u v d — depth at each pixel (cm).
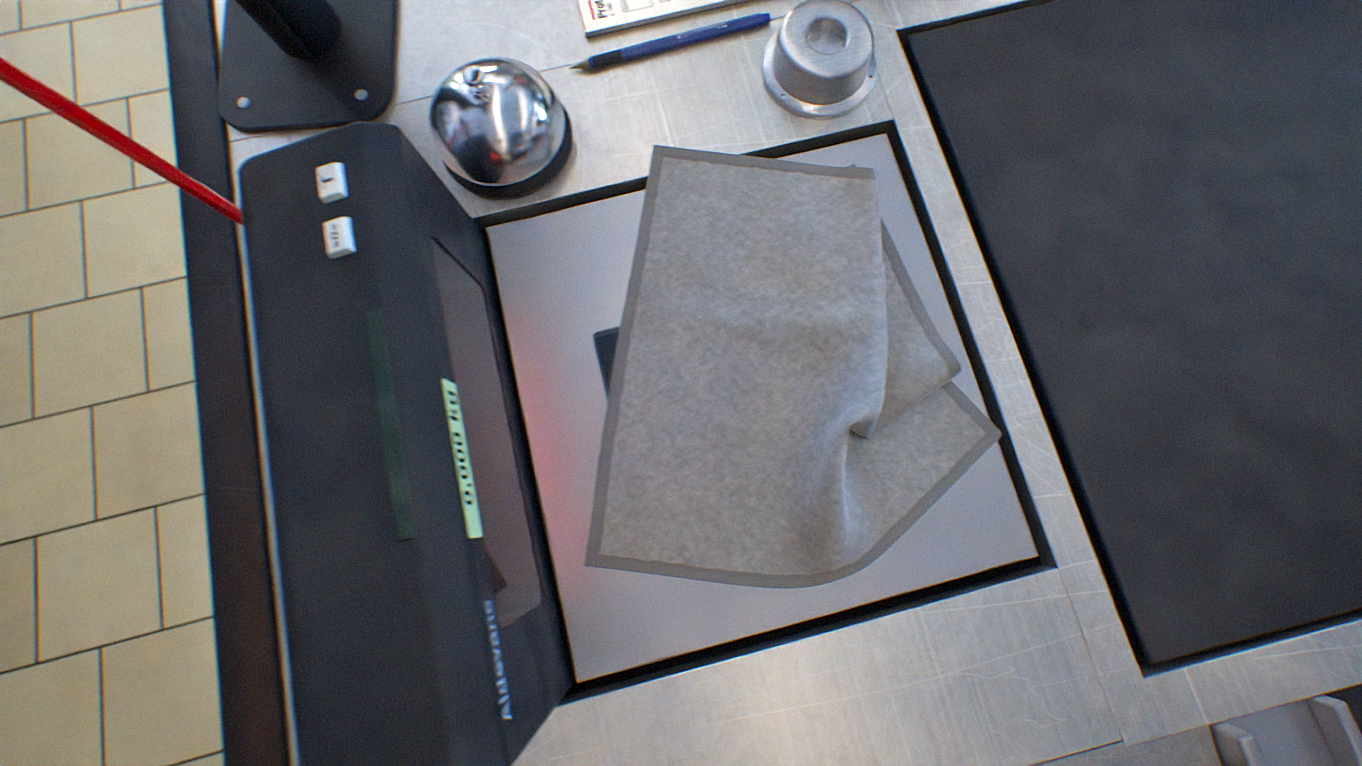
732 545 37.9
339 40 45.3
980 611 37.1
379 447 26.8
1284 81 44.8
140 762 109.2
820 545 36.8
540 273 41.9
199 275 41.7
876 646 36.7
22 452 121.2
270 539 38.2
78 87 138.9
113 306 127.7
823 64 41.4
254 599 37.1
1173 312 41.1
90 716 110.8
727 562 37.6
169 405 123.1
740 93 44.9
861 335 39.5
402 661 25.0
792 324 40.4
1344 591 37.3
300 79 44.6
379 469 26.6
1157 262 41.9
